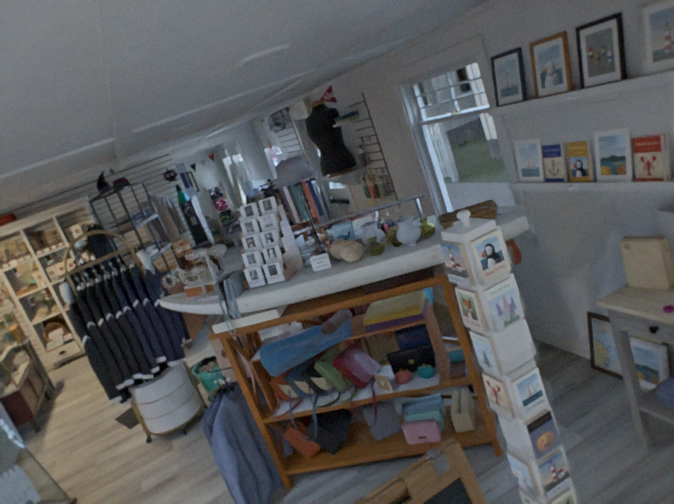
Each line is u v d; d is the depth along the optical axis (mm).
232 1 1023
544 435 1874
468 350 2737
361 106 4807
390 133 4579
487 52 3142
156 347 4180
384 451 3085
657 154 2381
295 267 2934
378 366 3132
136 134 3172
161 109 2368
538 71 2816
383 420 3173
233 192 12167
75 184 7654
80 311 4186
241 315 3115
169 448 4251
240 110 4609
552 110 2885
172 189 8140
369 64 4375
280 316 2886
